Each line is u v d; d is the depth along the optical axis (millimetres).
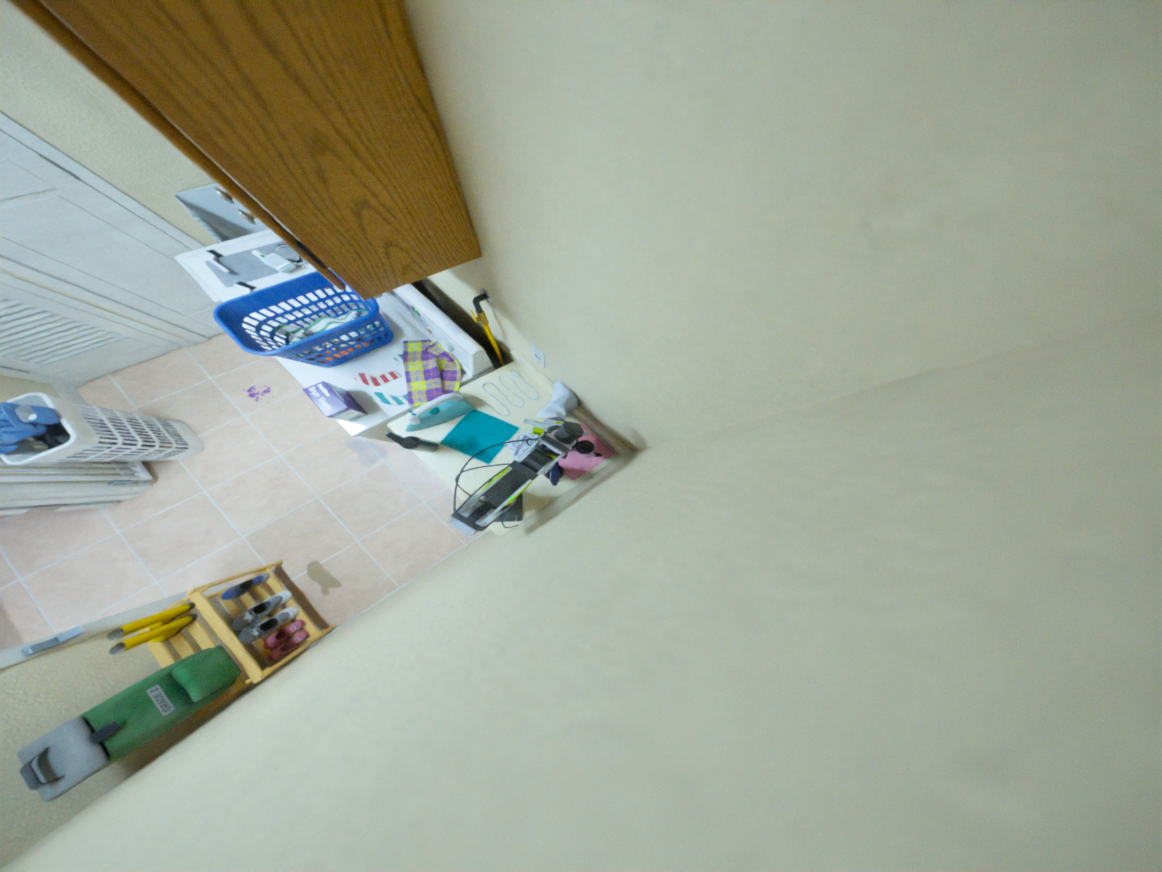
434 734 164
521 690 154
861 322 223
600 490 623
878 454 160
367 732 215
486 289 788
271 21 261
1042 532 82
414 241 516
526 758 113
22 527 1524
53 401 1275
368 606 1581
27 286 1319
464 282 883
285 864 138
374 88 331
